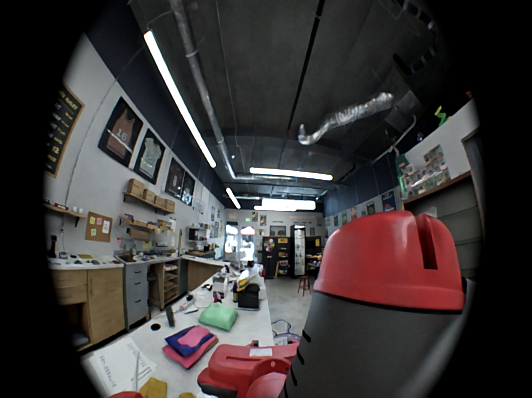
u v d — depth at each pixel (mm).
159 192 2055
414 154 1106
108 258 690
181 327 492
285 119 2986
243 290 956
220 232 6727
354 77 1627
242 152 4361
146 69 1105
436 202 692
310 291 3066
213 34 1232
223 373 81
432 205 768
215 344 459
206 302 875
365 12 633
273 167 5275
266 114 2877
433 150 644
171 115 2163
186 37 829
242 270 2046
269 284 4036
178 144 2633
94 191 583
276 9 985
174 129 2373
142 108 1283
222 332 570
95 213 594
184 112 1341
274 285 3941
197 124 3015
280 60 1705
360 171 4539
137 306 911
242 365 97
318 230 8033
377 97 1144
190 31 812
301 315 2087
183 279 2308
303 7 907
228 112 2788
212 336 484
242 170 5580
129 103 978
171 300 1764
